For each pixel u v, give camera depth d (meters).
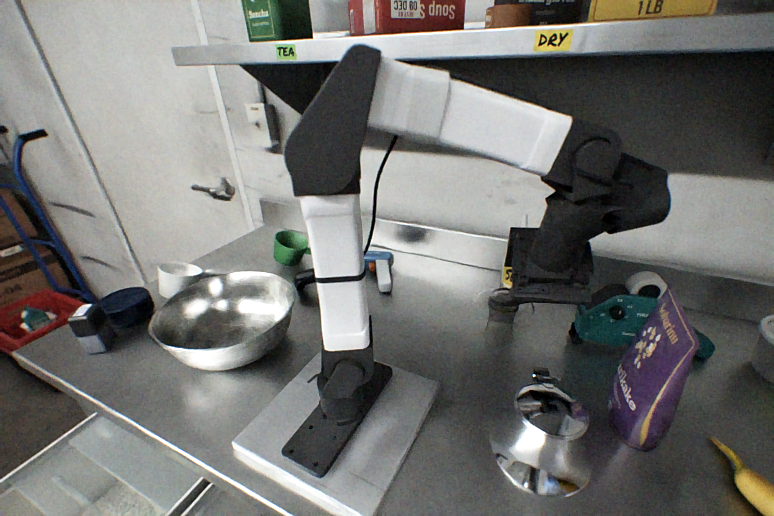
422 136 0.318
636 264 0.755
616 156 0.335
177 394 0.584
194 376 0.617
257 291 0.747
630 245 0.768
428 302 0.793
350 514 0.417
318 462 0.452
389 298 0.810
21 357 0.669
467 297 0.807
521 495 0.437
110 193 1.620
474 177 0.845
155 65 1.135
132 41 1.129
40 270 2.002
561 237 0.392
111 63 1.217
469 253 0.916
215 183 1.277
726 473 0.455
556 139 0.322
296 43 0.576
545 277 0.457
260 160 1.113
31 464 0.689
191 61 0.685
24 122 1.626
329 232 0.357
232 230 1.362
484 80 0.740
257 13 0.646
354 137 0.295
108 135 1.419
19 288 1.937
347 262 0.379
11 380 1.818
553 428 0.415
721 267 0.714
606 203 0.370
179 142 1.257
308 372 0.598
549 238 0.408
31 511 0.696
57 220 1.971
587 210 0.354
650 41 0.395
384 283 0.813
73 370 0.635
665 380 0.419
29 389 1.764
